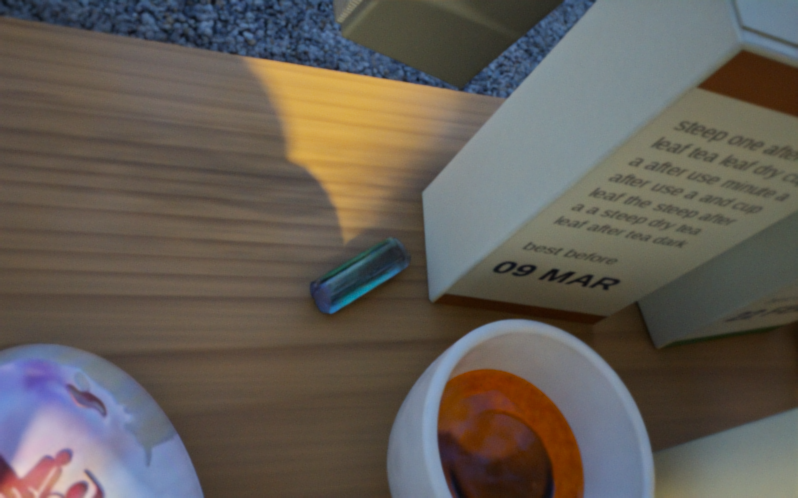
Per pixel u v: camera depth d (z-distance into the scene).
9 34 0.219
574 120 0.181
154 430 0.156
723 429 0.266
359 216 0.242
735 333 0.279
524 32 0.086
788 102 0.153
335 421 0.209
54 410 0.143
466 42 0.086
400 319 0.232
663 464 0.216
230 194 0.226
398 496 0.181
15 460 0.136
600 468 0.198
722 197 0.186
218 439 0.195
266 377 0.207
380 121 0.262
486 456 0.193
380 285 0.234
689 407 0.264
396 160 0.257
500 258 0.211
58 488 0.137
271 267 0.221
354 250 0.235
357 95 0.263
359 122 0.258
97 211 0.207
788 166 0.175
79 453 0.141
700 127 0.160
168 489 0.151
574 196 0.183
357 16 0.081
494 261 0.213
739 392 0.276
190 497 0.157
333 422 0.209
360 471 0.206
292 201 0.234
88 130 0.216
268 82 0.250
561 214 0.191
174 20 1.342
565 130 0.184
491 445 0.194
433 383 0.172
